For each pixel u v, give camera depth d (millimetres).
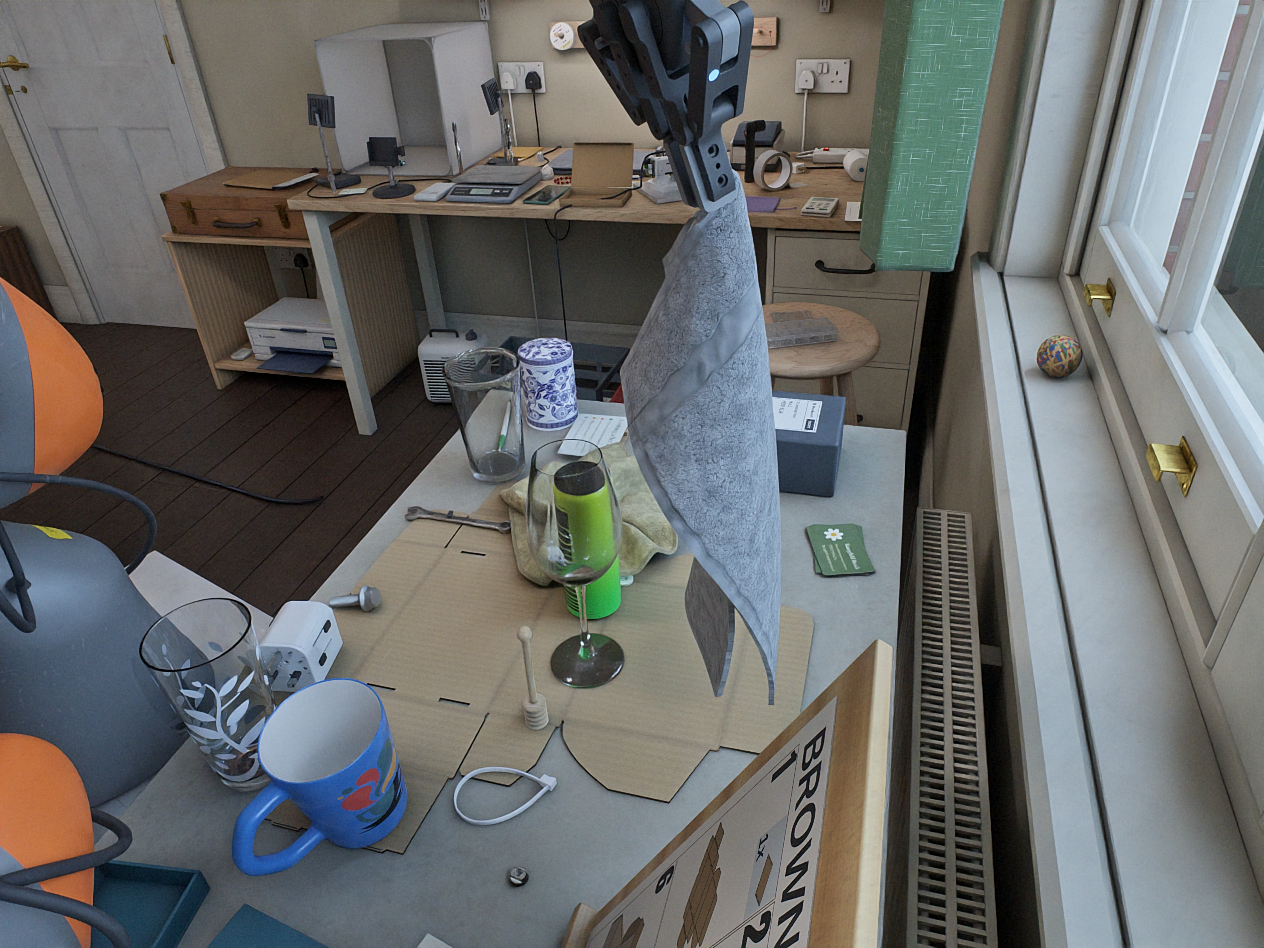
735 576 520
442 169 2504
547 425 1181
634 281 2876
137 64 2946
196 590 1073
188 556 2245
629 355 544
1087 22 1081
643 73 428
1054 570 727
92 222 3389
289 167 2998
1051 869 502
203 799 705
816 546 940
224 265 3004
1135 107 1035
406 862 650
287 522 2353
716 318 473
